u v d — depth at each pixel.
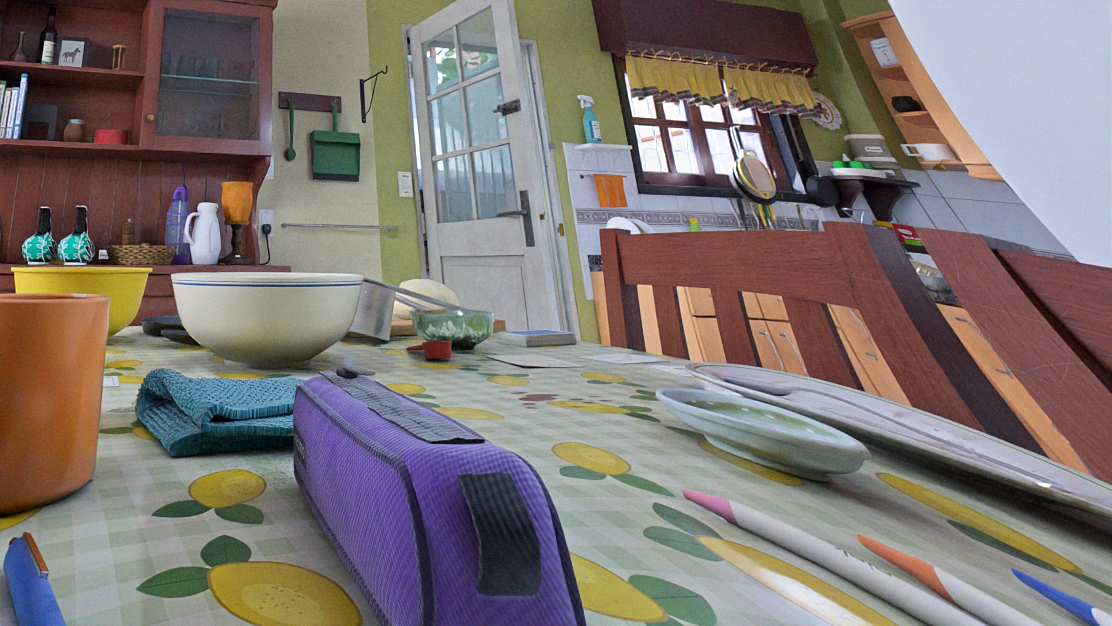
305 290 0.727
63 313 0.359
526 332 0.993
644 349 1.081
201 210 2.429
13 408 0.336
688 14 3.875
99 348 0.374
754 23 4.028
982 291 0.748
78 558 0.280
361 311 0.999
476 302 2.689
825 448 0.443
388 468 0.229
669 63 3.791
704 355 2.697
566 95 3.637
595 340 3.168
